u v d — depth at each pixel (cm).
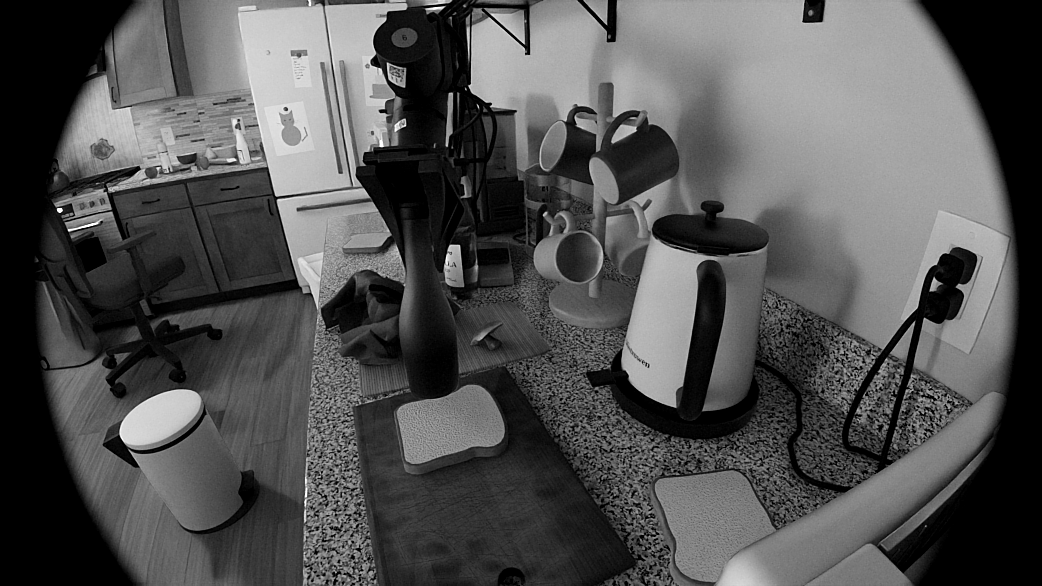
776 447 44.5
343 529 37.1
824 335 49.5
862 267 45.0
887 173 40.3
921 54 33.6
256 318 257.7
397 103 42.7
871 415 44.9
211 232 250.8
